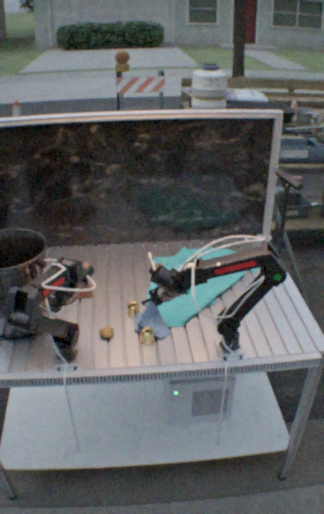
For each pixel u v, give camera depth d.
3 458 1.946
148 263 2.130
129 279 2.018
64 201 2.138
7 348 1.628
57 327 1.437
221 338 1.618
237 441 2.062
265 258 1.395
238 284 1.990
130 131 1.999
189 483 2.109
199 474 2.155
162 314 1.809
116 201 2.166
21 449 1.996
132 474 2.152
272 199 2.212
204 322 1.772
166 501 2.016
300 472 2.144
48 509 1.954
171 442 2.060
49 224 2.190
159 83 5.908
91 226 2.220
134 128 1.994
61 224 2.197
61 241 2.245
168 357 1.607
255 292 1.482
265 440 2.062
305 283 3.573
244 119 2.021
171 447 2.035
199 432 2.110
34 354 1.607
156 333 1.688
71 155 2.026
